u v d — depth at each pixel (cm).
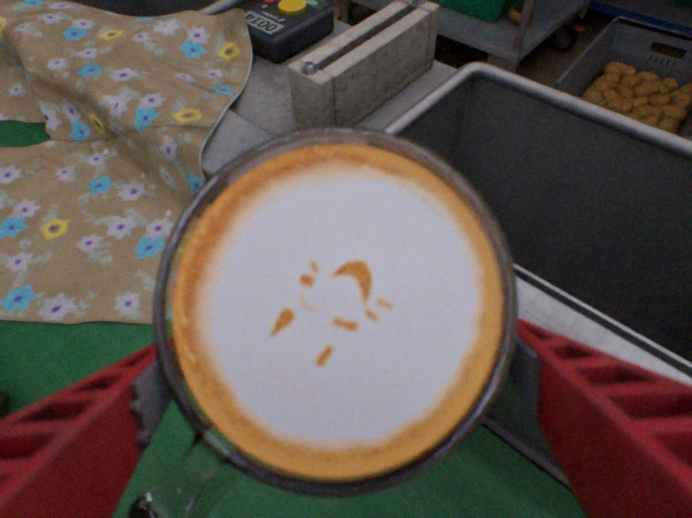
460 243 11.5
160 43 45.0
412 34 39.1
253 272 12.1
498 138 43.8
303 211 12.2
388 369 11.2
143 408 10.7
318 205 12.1
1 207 40.1
